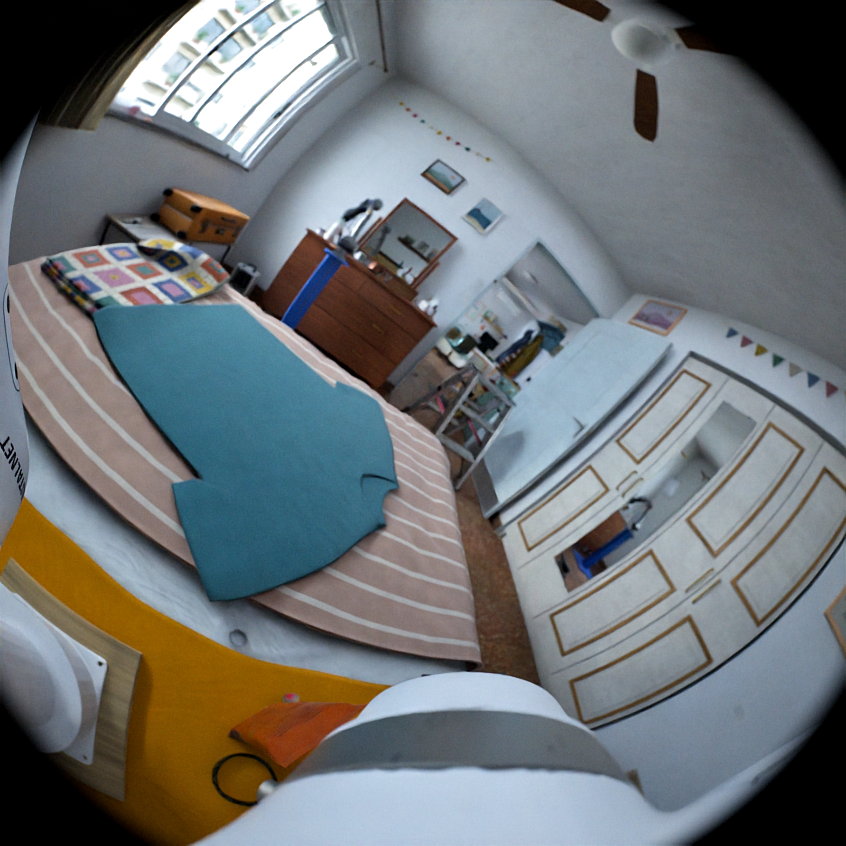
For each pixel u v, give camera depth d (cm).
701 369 132.6
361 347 208.3
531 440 230.4
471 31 45.2
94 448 22.2
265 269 211.4
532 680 113.0
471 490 246.3
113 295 33.4
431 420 304.8
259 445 46.7
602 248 204.8
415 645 39.1
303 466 51.4
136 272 42.8
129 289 38.3
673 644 71.9
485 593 151.3
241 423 46.7
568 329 331.5
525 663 121.7
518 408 271.8
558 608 137.0
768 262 54.1
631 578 112.9
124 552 20.5
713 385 120.3
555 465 208.4
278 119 101.2
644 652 81.1
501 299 690.4
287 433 54.4
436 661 40.8
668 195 88.4
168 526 26.2
